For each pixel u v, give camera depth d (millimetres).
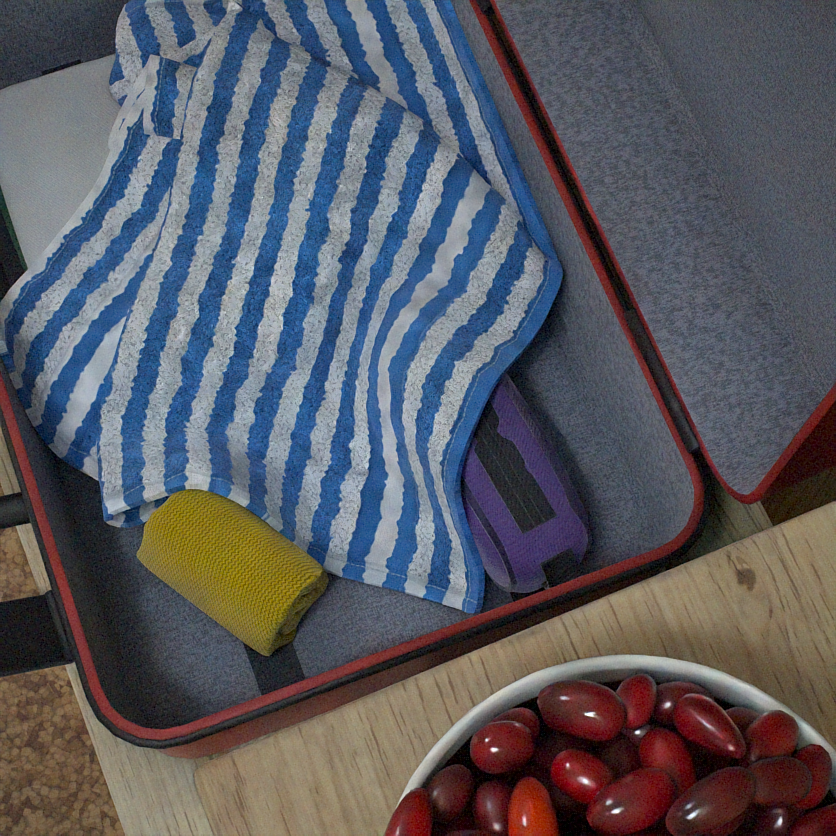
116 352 927
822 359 868
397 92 1008
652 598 587
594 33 949
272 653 916
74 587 860
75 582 869
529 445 903
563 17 953
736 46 858
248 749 570
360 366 949
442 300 933
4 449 972
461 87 1002
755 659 579
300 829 560
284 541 890
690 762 494
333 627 923
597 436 961
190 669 915
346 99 949
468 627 836
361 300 954
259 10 1022
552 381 974
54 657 869
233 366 937
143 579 933
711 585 589
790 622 584
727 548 595
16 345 937
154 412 936
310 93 951
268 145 946
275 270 940
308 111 945
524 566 883
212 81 953
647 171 918
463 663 580
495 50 954
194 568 883
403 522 938
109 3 1024
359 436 954
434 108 1005
